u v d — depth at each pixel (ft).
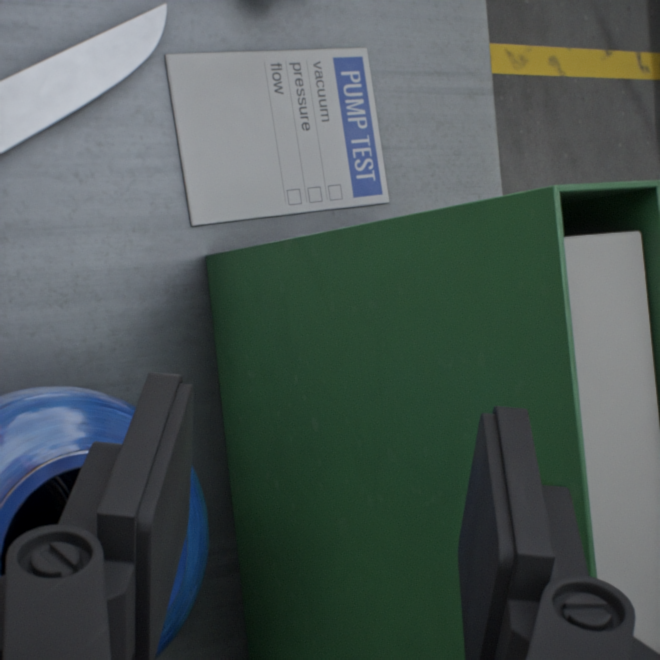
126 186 2.270
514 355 1.578
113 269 2.251
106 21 2.258
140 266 2.280
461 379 1.683
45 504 2.126
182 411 0.587
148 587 0.527
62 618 0.456
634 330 1.588
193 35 2.355
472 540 0.604
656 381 1.617
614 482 1.560
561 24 6.781
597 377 1.549
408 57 2.637
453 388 1.701
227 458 2.368
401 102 2.623
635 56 7.089
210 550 2.342
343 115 2.531
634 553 1.576
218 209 2.365
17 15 2.166
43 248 2.179
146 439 0.555
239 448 2.315
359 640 2.002
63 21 2.212
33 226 2.170
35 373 2.164
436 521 1.773
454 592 1.753
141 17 2.262
